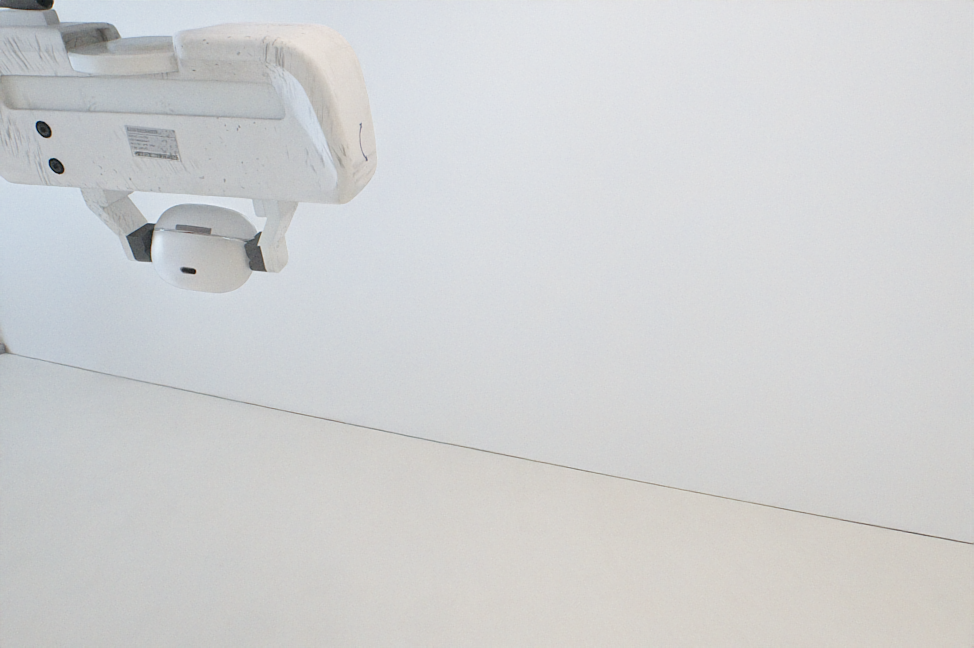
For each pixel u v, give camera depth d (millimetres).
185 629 427
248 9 669
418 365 723
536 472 679
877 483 584
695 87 544
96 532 531
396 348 727
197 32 218
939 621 464
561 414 678
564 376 664
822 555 546
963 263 511
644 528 579
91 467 641
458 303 683
